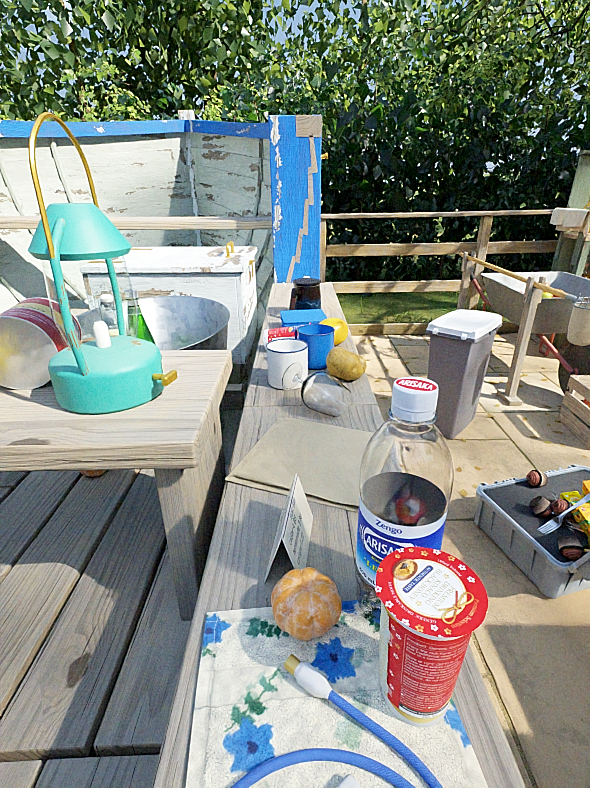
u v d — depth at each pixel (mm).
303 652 363
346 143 5427
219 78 12939
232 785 286
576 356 2567
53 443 439
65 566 668
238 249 1613
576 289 3049
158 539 716
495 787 288
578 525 1485
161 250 1595
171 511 500
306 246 1710
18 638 565
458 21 13972
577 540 1339
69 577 649
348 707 317
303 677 332
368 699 331
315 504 535
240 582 431
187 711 328
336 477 577
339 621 388
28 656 545
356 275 5360
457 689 341
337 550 467
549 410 2562
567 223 3177
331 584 381
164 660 535
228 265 1287
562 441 2253
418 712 305
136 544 707
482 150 4832
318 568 446
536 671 1204
